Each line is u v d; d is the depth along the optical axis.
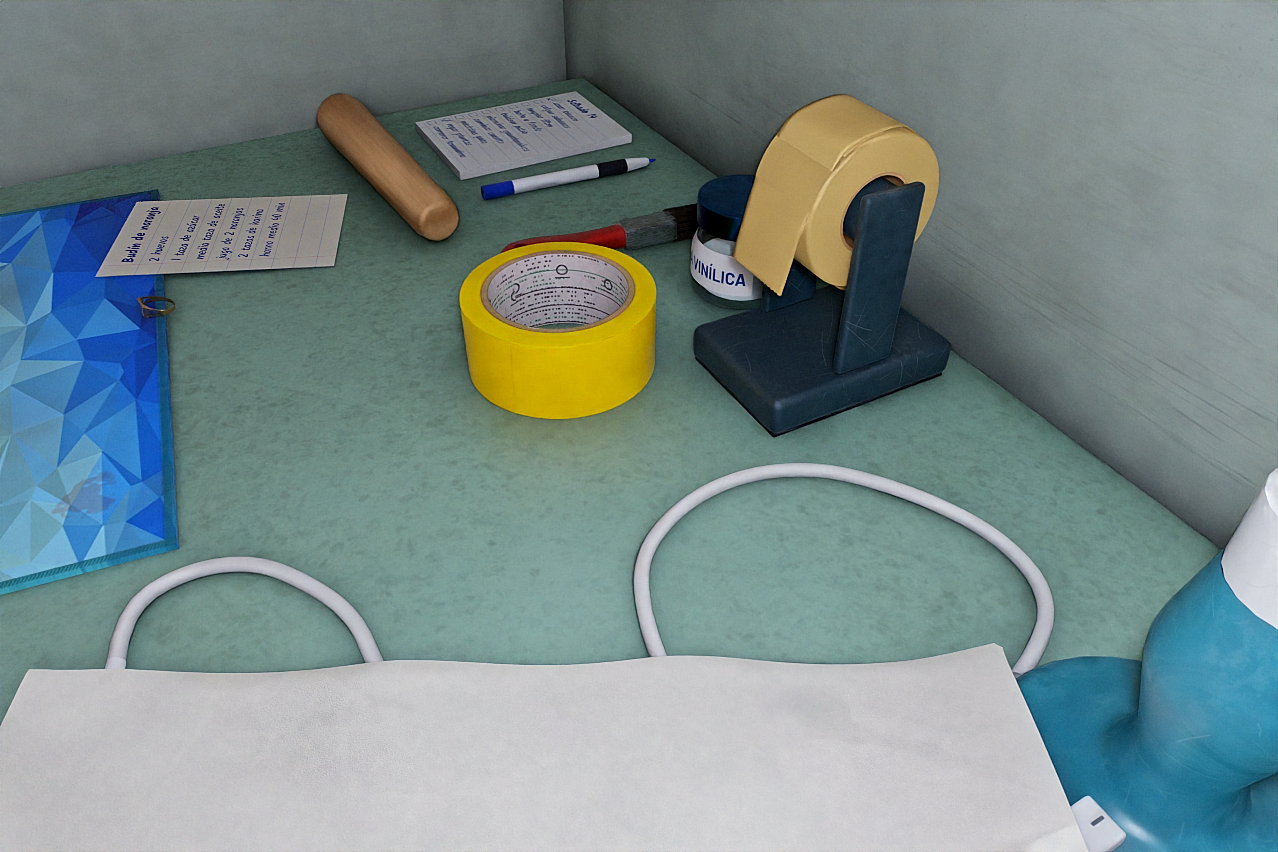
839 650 0.396
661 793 0.342
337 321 0.580
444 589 0.420
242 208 0.684
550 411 0.506
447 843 0.325
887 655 0.394
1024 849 0.302
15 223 0.664
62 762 0.351
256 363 0.547
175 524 0.445
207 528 0.447
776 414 0.487
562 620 0.407
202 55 0.784
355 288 0.608
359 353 0.555
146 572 0.427
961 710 0.357
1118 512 0.458
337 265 0.630
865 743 0.358
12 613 0.409
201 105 0.805
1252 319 0.406
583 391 0.500
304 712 0.369
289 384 0.532
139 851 0.329
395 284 0.612
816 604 0.414
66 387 0.523
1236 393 0.423
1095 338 0.481
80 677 0.375
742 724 0.362
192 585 0.421
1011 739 0.336
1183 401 0.447
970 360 0.565
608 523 0.451
